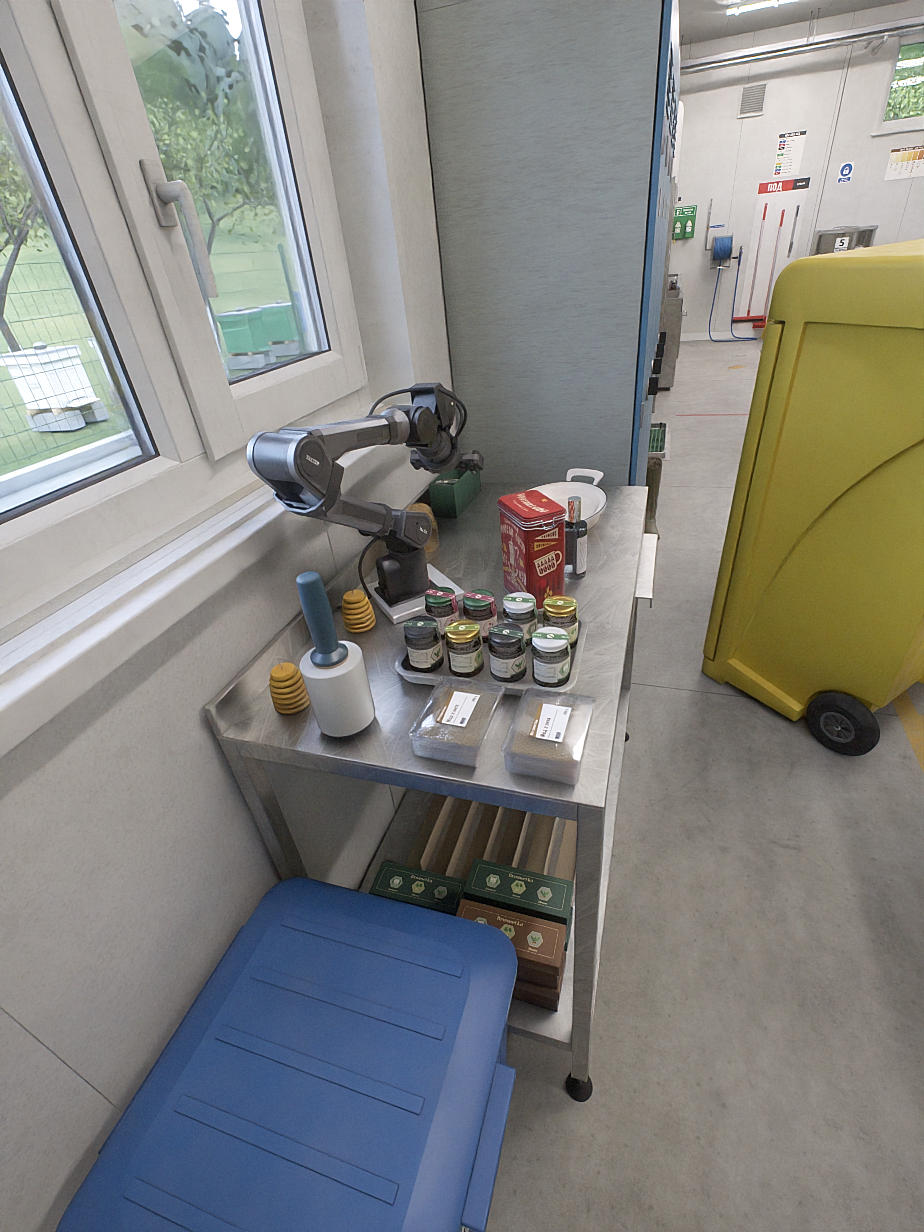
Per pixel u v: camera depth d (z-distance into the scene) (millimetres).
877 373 1311
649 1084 1109
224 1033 708
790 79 6682
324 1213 568
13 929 559
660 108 1129
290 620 944
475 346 1472
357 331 1278
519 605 855
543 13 1103
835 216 7206
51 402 6634
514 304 1392
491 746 723
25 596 648
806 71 6612
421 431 920
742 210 7435
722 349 7554
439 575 1087
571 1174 1012
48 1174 621
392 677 859
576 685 808
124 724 657
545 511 899
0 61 600
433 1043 681
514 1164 1029
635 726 1914
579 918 767
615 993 1246
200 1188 592
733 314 8032
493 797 680
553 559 939
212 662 782
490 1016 706
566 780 667
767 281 7750
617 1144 1040
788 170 7101
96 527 725
